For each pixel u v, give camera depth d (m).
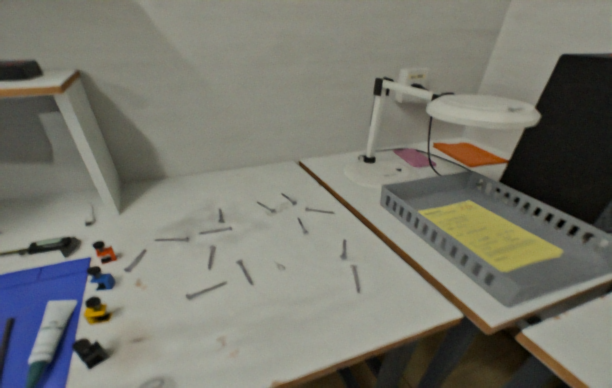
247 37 0.731
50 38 0.608
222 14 0.687
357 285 0.509
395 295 0.497
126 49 0.661
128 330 0.436
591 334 0.438
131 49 0.665
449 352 0.579
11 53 0.601
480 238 0.623
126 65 0.678
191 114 0.787
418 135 1.108
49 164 0.737
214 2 0.669
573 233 0.631
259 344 0.420
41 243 0.584
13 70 0.507
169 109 0.761
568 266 0.556
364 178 0.827
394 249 0.624
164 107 0.755
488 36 0.970
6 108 0.647
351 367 1.077
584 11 0.781
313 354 0.408
